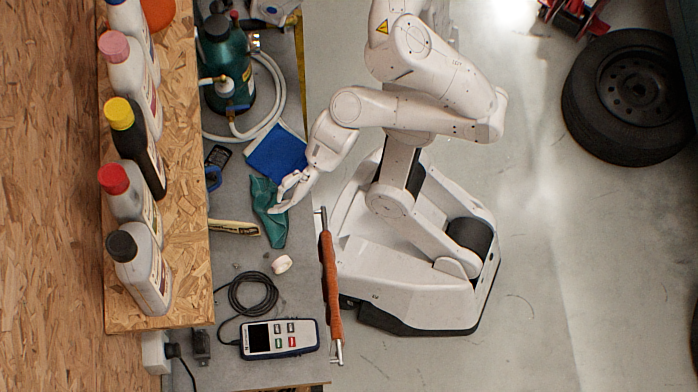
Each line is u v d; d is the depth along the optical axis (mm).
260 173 1892
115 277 1280
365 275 2402
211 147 1911
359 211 2546
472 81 1378
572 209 2886
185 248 1295
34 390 910
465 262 2339
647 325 2765
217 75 1774
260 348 1737
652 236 2859
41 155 1026
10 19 958
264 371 1757
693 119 2804
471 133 1500
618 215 2881
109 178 1064
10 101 928
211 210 1865
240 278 1812
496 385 2702
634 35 2900
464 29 3097
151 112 1273
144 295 1158
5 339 837
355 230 2528
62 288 1059
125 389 1365
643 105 2843
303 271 1824
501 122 1471
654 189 2911
